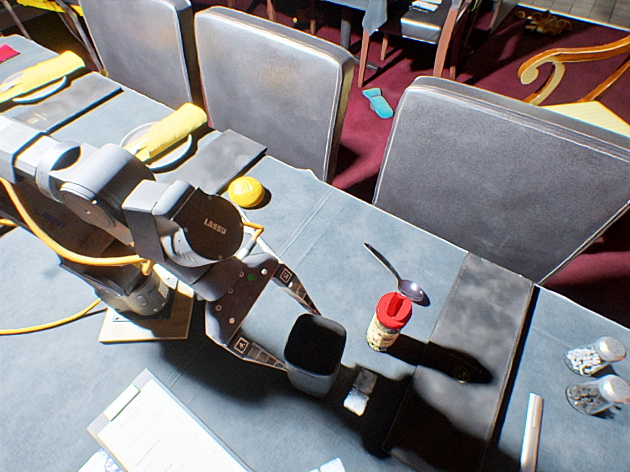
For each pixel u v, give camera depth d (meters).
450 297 0.587
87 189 0.276
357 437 0.477
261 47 0.802
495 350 0.535
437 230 0.844
